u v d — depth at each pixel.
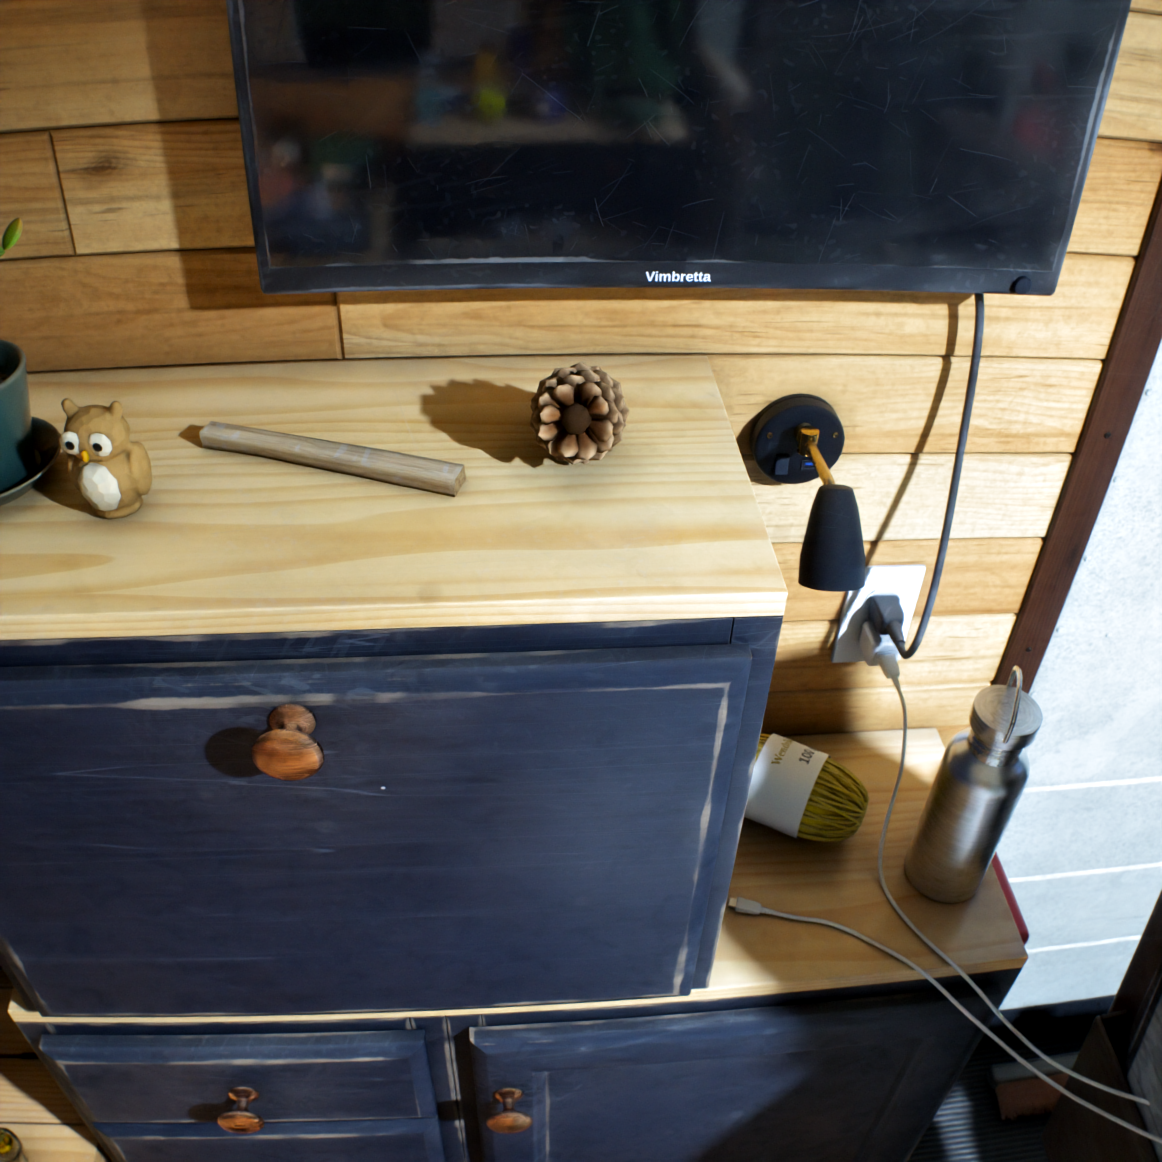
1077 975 1.554
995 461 0.935
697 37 0.625
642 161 0.671
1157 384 0.898
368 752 0.652
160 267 0.751
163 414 0.749
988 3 0.623
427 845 0.714
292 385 0.783
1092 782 1.246
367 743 0.647
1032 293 0.756
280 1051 0.884
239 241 0.746
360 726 0.637
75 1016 0.825
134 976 0.788
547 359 0.825
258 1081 0.908
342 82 0.621
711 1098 1.023
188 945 0.766
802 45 0.632
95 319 0.770
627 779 0.690
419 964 0.805
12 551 0.629
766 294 0.815
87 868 0.701
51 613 0.589
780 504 0.943
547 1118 1.018
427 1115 0.979
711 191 0.688
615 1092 0.993
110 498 0.636
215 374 0.793
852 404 0.885
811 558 0.793
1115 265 0.822
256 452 0.708
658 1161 1.114
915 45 0.637
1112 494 0.971
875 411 0.891
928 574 1.011
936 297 0.829
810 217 0.705
